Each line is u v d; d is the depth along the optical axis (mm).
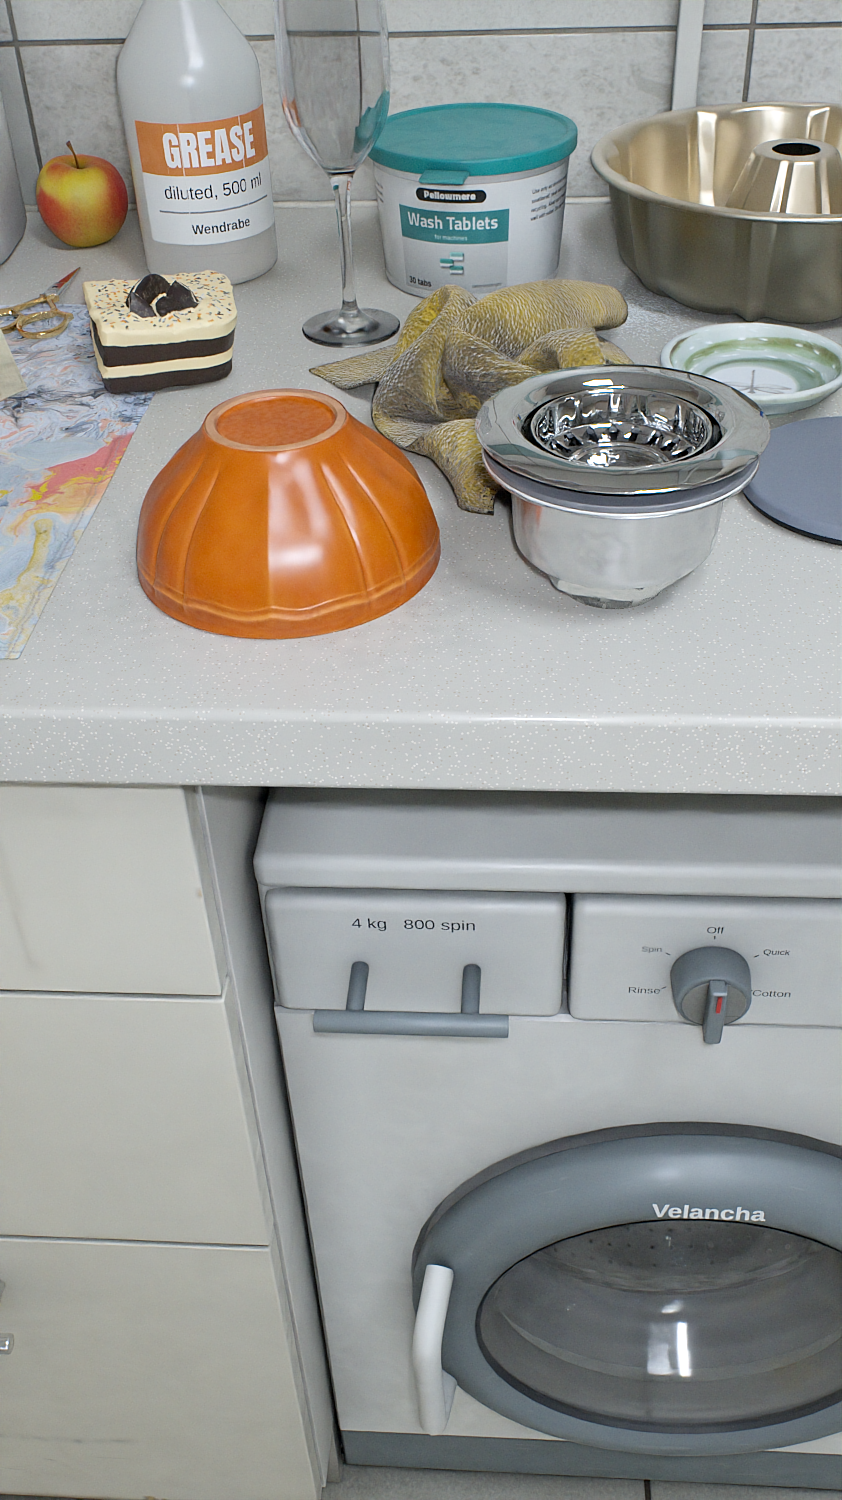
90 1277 828
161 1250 803
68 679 532
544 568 539
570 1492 1125
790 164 781
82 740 524
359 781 529
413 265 825
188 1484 1006
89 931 631
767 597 561
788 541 596
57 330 803
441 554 597
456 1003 742
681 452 547
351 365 756
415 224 806
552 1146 843
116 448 686
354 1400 1052
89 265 903
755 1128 818
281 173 975
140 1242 802
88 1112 721
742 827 696
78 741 525
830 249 728
